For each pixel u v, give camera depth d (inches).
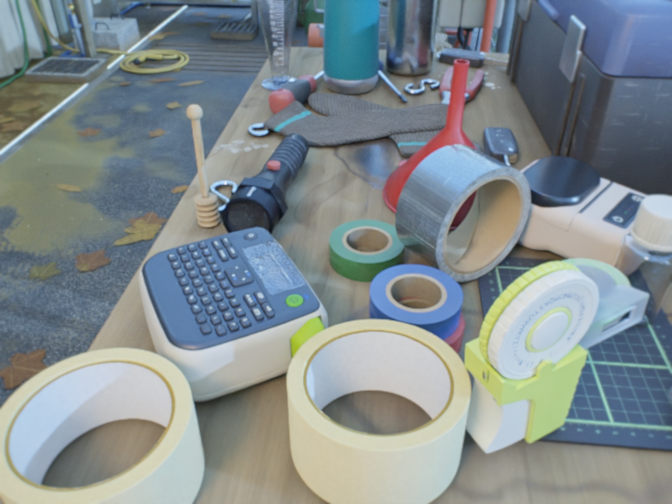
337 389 14.26
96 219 79.62
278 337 13.90
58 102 113.86
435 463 11.39
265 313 14.01
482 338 11.11
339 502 11.82
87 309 64.65
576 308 11.23
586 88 20.93
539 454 13.22
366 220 19.77
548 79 25.73
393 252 18.27
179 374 12.45
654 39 18.51
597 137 20.64
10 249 73.88
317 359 13.10
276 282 15.32
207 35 151.32
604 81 19.54
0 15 118.78
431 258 16.96
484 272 18.30
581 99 21.46
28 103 113.10
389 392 14.67
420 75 33.73
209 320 13.86
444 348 13.09
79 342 60.48
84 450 13.29
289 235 20.36
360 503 11.62
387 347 13.86
